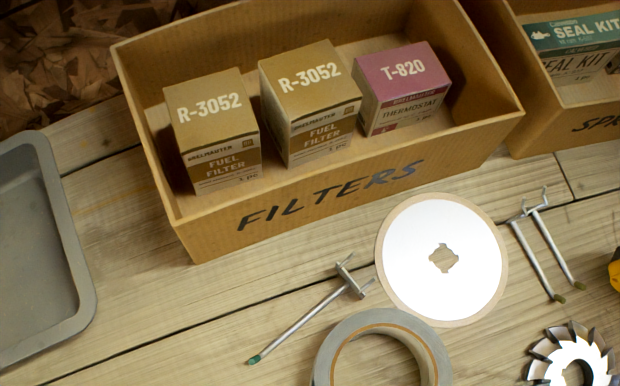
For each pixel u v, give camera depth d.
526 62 0.393
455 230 0.486
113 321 0.484
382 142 0.486
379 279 0.485
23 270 0.480
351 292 0.486
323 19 0.434
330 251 0.487
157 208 0.487
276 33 0.436
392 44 0.489
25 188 0.483
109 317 0.484
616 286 0.474
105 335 0.483
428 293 0.485
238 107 0.389
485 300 0.485
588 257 0.489
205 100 0.389
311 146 0.452
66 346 0.483
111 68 0.448
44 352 0.483
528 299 0.487
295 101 0.390
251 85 0.487
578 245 0.489
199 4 0.401
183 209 0.483
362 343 0.485
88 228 0.486
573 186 0.491
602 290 0.488
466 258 0.486
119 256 0.485
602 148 0.492
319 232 0.487
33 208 0.482
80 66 0.426
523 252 0.488
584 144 0.487
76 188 0.487
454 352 0.485
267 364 0.484
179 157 0.484
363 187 0.438
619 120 0.429
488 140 0.415
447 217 0.486
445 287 0.485
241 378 0.483
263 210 0.406
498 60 0.432
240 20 0.400
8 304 0.479
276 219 0.441
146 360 0.483
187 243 0.416
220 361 0.484
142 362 0.483
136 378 0.483
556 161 0.492
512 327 0.486
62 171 0.487
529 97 0.414
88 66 0.431
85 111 0.489
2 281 0.480
